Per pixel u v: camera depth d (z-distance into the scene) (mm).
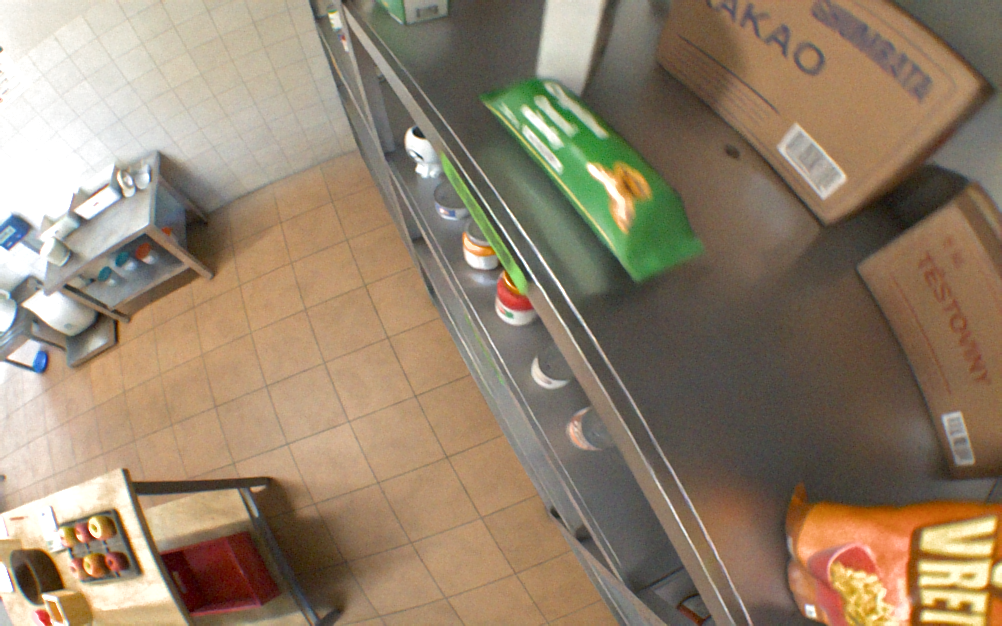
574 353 263
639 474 245
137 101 1097
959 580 61
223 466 1455
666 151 320
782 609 179
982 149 182
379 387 1629
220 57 1165
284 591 1091
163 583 566
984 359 167
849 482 214
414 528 1415
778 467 221
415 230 1224
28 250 1249
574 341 253
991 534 56
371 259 1851
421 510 1445
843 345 256
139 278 1569
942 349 209
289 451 1506
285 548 1339
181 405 1543
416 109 345
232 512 1196
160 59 997
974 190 173
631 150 238
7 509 1104
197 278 1796
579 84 310
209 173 1712
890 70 156
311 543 1359
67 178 1142
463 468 1517
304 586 1277
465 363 1680
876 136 201
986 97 111
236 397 1579
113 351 1617
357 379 1638
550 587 1330
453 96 339
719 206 299
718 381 244
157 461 1426
